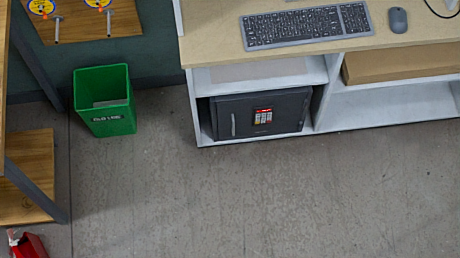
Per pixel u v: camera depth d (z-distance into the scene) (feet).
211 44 6.420
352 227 8.592
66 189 8.880
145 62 8.785
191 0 6.650
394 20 6.387
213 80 7.349
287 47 6.392
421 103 8.967
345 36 6.389
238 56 6.357
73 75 8.309
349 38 6.417
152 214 8.715
